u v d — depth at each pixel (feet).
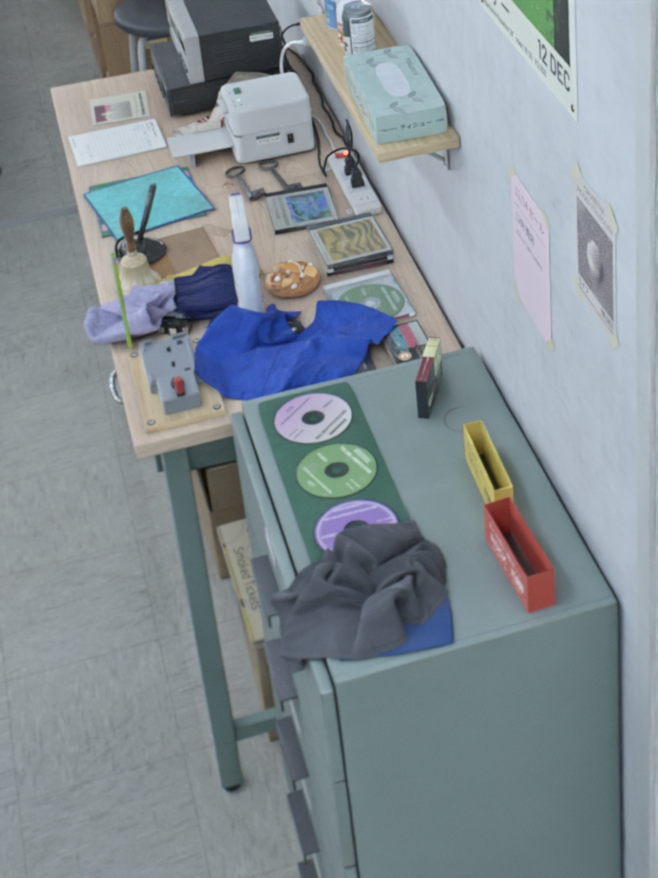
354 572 7.168
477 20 7.559
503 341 8.257
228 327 9.008
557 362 7.395
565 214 6.847
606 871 7.911
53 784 10.017
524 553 7.384
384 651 6.903
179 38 11.432
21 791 9.984
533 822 7.579
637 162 5.823
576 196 6.643
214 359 8.990
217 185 10.681
